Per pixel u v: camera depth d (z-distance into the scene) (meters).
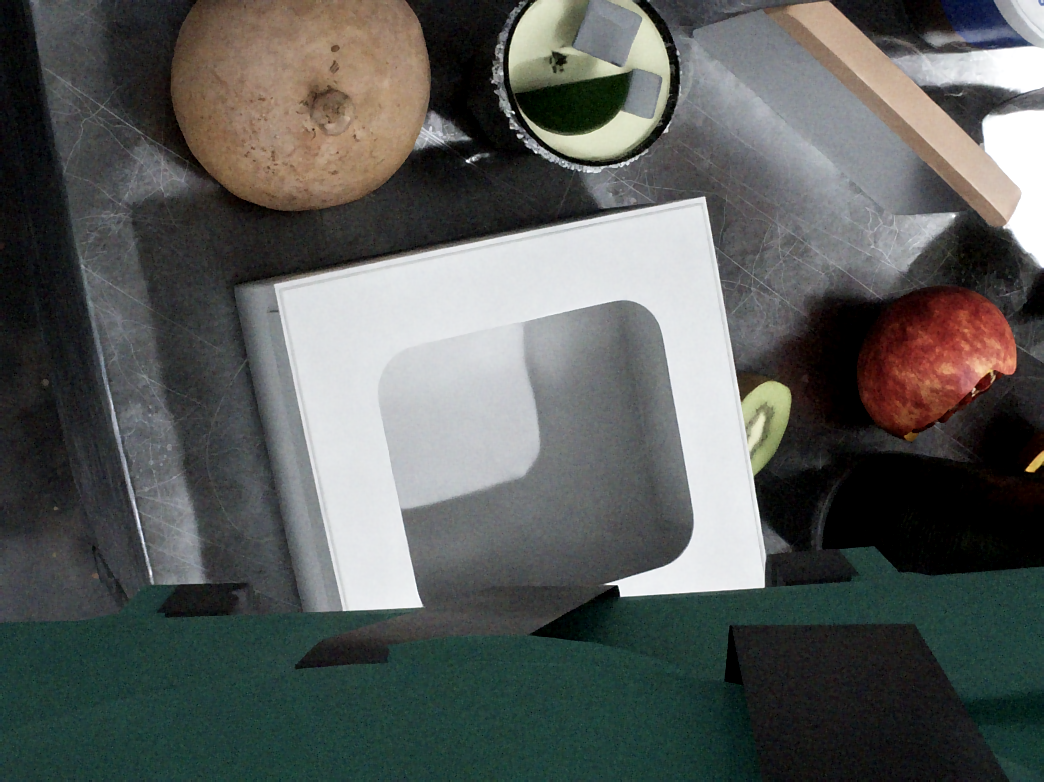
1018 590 0.140
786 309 0.832
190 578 0.721
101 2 0.686
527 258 0.664
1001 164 0.882
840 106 0.769
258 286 0.664
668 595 0.149
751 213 0.820
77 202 0.689
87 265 0.693
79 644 0.140
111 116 0.692
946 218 0.869
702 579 0.706
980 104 0.874
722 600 0.144
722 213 0.813
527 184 0.771
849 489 0.836
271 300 0.644
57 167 0.695
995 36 0.795
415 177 0.749
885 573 0.183
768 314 0.828
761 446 0.799
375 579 0.647
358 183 0.667
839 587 0.145
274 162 0.644
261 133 0.636
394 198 0.746
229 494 0.725
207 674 0.130
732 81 0.811
